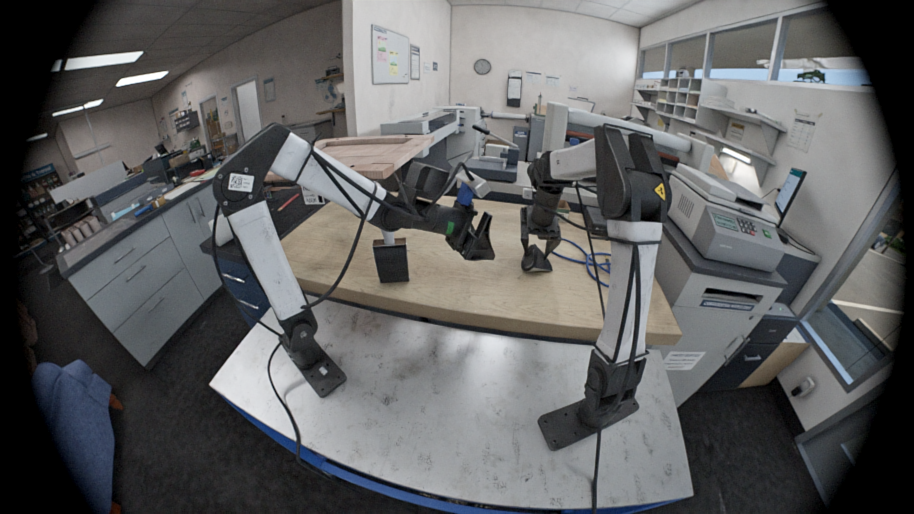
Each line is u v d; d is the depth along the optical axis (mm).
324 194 354
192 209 1311
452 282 657
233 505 599
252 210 283
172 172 2412
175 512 457
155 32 1435
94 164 2891
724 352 729
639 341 312
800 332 794
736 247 549
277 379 432
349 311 605
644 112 3355
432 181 467
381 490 694
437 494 302
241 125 4358
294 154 293
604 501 266
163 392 913
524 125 4692
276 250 338
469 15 3644
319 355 476
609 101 4013
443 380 473
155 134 4593
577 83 3992
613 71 3667
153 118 4340
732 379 948
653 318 547
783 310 710
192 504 522
